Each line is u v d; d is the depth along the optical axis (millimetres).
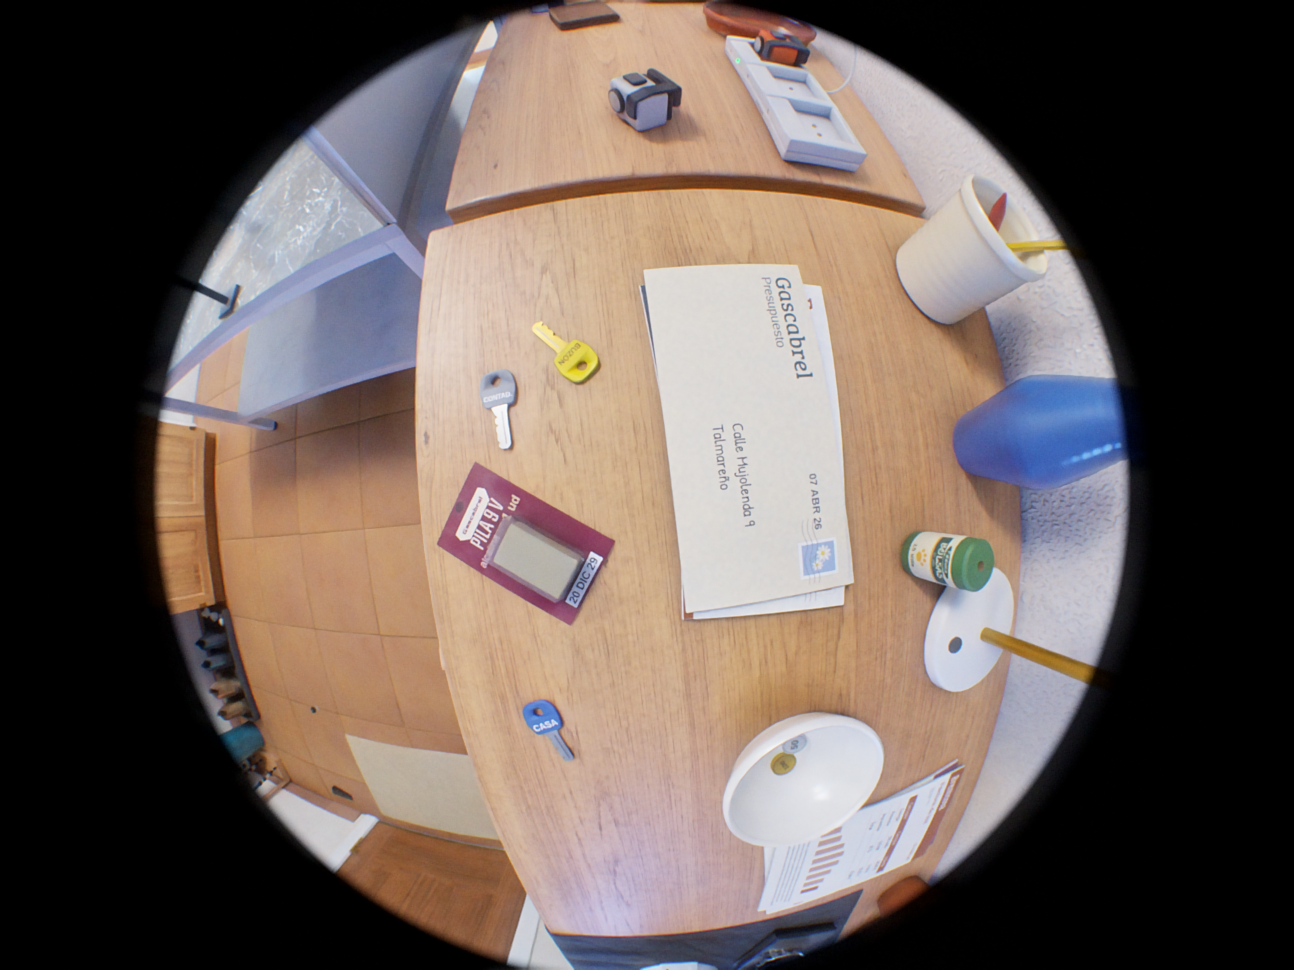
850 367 217
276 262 375
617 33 248
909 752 210
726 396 207
